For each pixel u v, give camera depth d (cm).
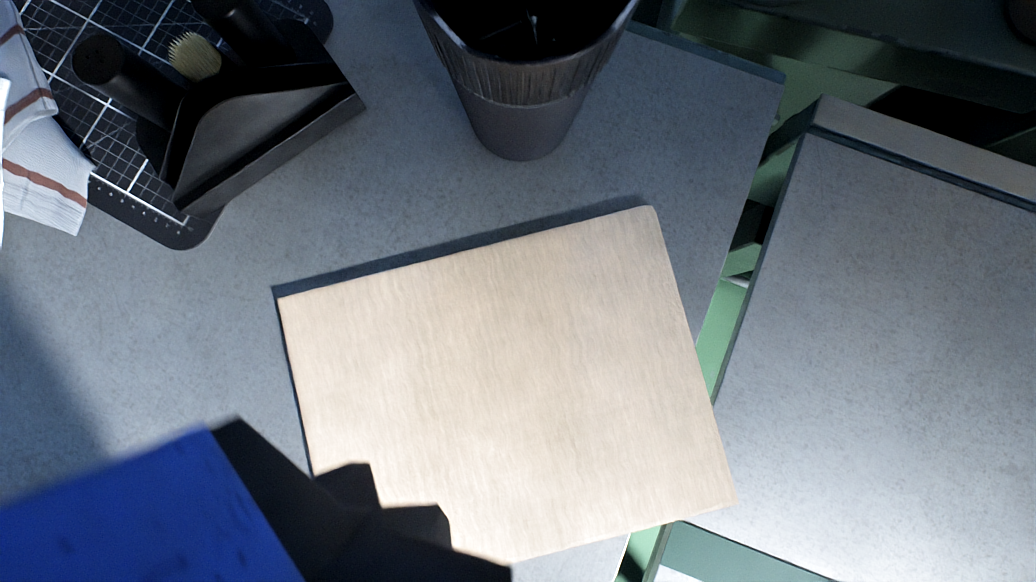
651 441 37.8
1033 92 47.4
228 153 36.4
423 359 38.6
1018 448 37.7
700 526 37.6
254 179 39.6
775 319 38.9
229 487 6.7
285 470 8.0
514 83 24.2
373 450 38.1
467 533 37.4
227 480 6.8
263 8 41.6
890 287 39.0
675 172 40.0
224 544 6.2
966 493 37.5
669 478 37.5
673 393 38.1
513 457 37.9
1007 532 37.2
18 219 40.7
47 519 5.0
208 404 39.1
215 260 40.1
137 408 39.2
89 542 5.2
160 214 40.2
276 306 39.7
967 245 39.1
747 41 51.0
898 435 38.0
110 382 39.4
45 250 40.4
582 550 37.6
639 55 40.9
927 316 38.7
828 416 38.2
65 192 40.2
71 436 39.1
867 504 37.6
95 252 40.3
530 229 39.8
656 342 38.4
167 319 39.7
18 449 39.0
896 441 37.9
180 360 39.4
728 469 37.6
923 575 37.0
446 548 8.0
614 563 37.4
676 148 40.2
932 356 38.4
